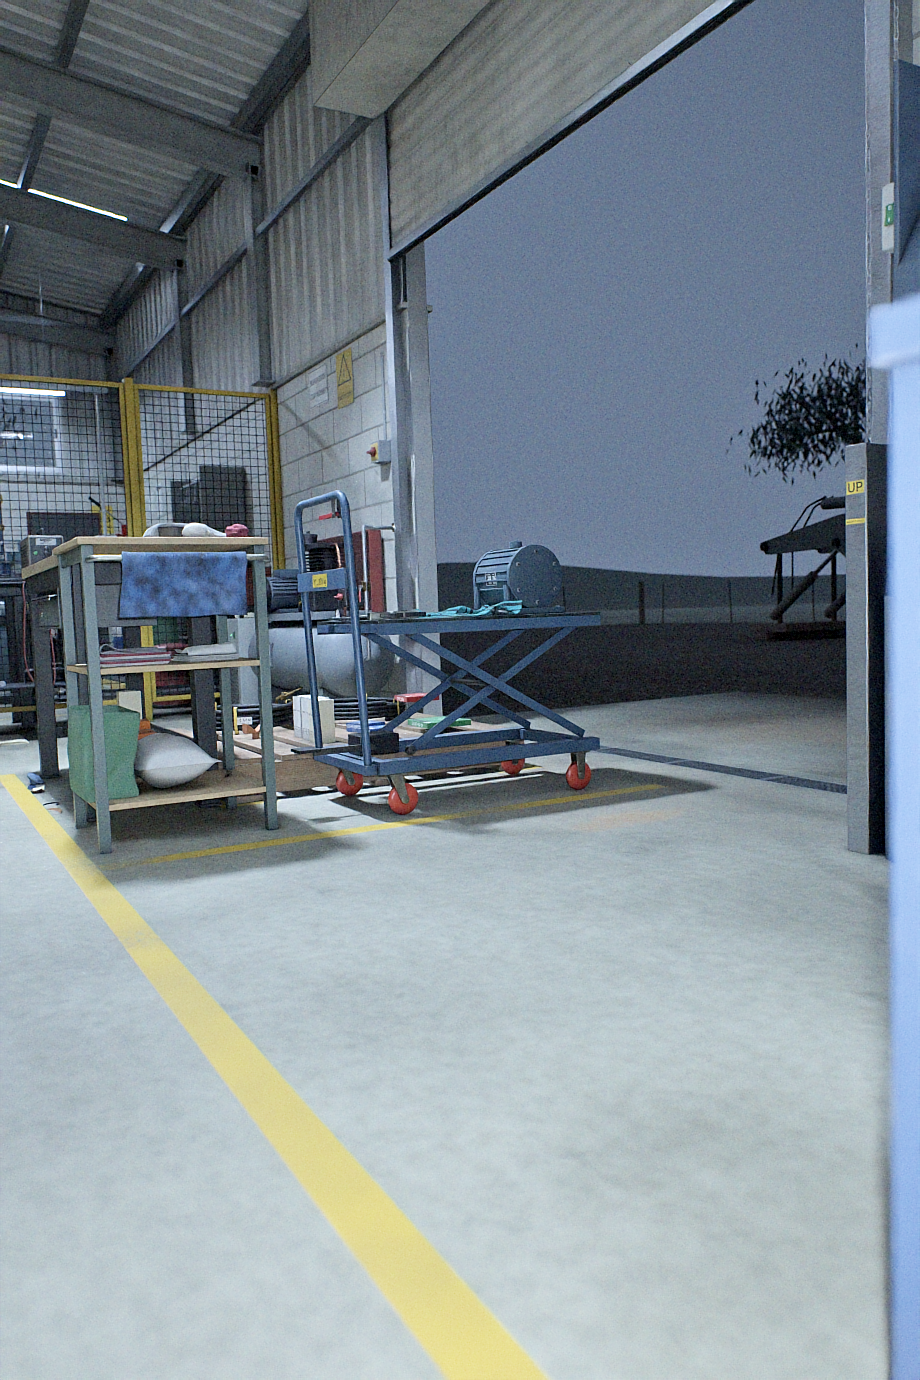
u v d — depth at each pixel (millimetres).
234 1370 848
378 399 5338
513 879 2354
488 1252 992
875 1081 1313
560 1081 1344
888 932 1892
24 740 5437
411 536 5115
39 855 2770
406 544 5122
